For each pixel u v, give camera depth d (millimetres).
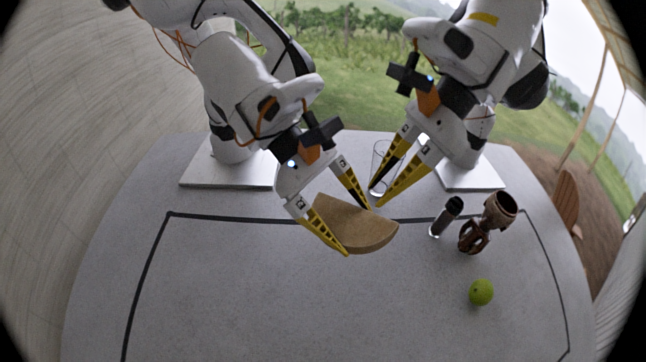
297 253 463
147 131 922
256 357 292
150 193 575
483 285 321
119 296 321
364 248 256
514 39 105
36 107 212
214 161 667
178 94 1188
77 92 405
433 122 187
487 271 397
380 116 2447
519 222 497
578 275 275
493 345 254
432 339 305
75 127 432
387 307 369
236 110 221
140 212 516
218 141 613
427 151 194
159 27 204
